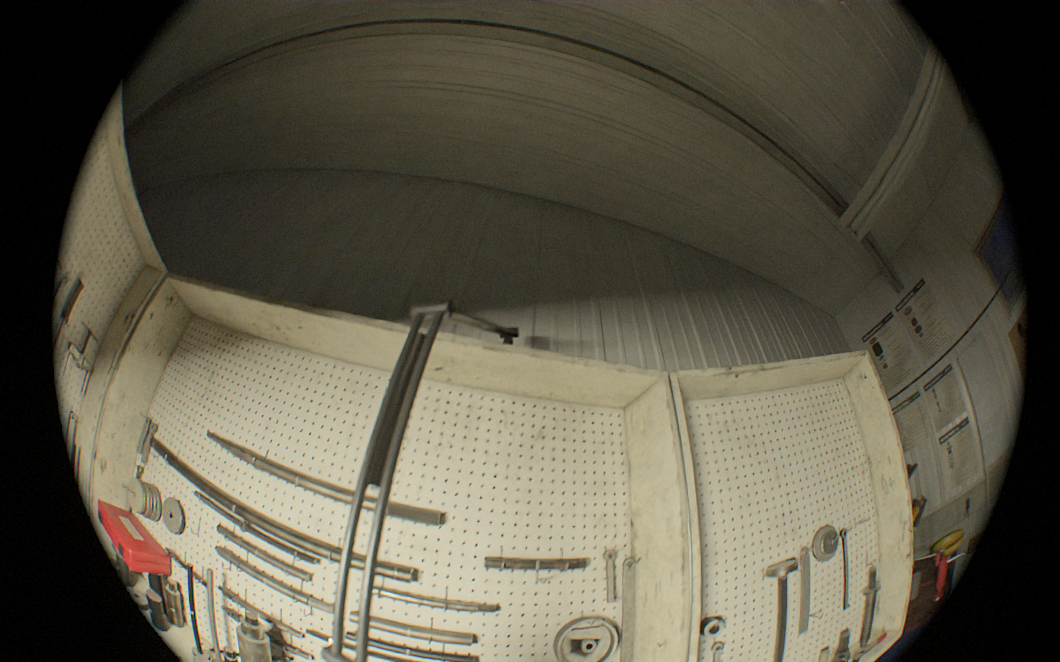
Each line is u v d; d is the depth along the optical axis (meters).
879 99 0.435
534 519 0.533
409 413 0.219
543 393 0.679
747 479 0.544
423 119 1.033
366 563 0.135
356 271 0.834
